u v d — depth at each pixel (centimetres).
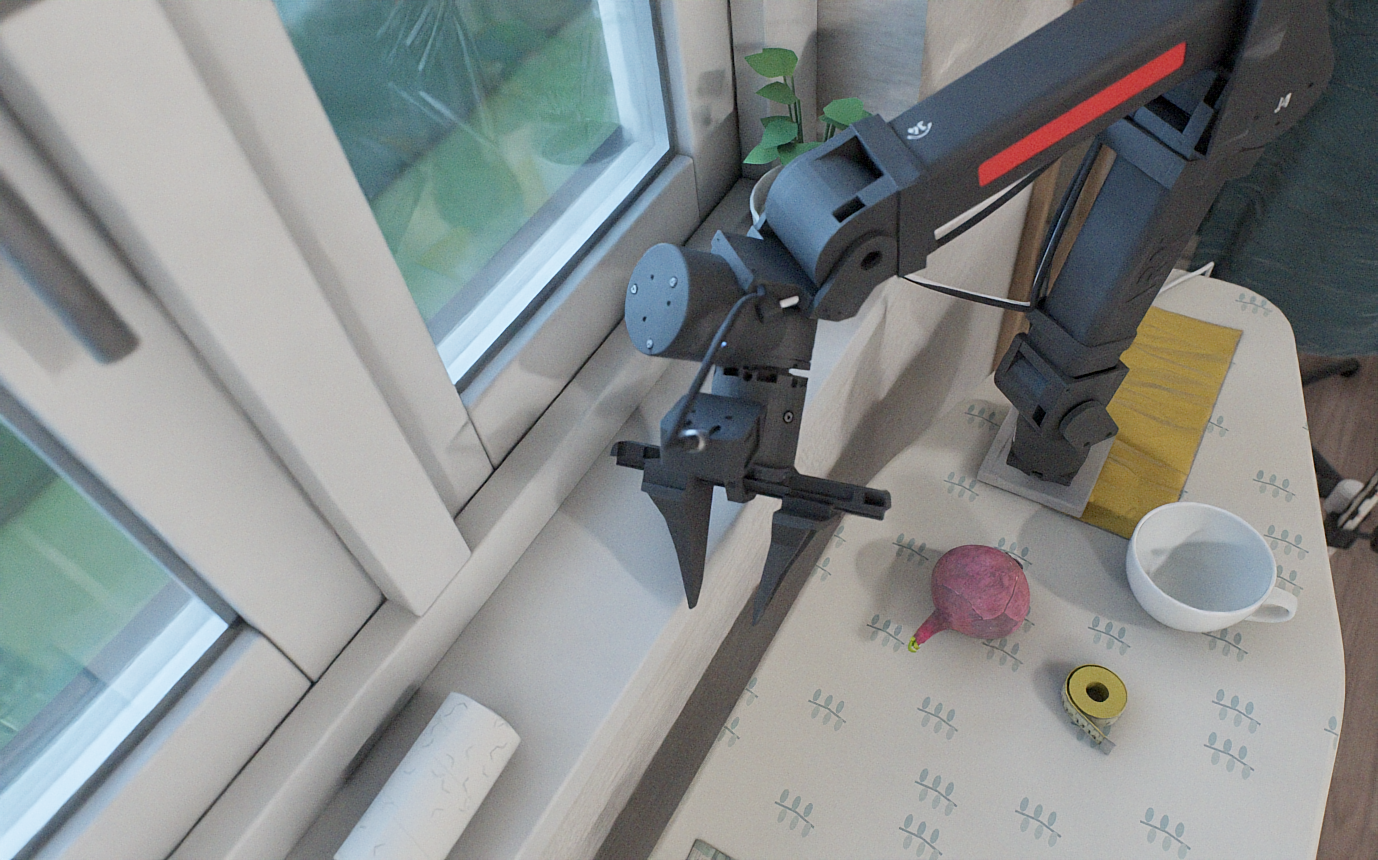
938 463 86.8
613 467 68.8
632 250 69.3
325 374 43.7
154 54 32.1
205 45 36.9
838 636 77.8
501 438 63.5
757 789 71.3
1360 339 151.2
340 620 56.1
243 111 39.2
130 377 39.2
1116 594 77.1
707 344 51.7
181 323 39.3
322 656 56.0
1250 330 91.5
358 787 56.8
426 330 53.4
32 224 28.5
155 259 35.1
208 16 36.6
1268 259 149.0
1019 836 67.1
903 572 80.6
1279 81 52.8
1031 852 66.4
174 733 48.5
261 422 43.9
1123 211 62.7
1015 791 69.0
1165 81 51.6
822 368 72.0
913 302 97.7
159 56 32.3
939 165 49.8
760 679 76.4
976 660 75.2
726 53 70.8
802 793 70.7
